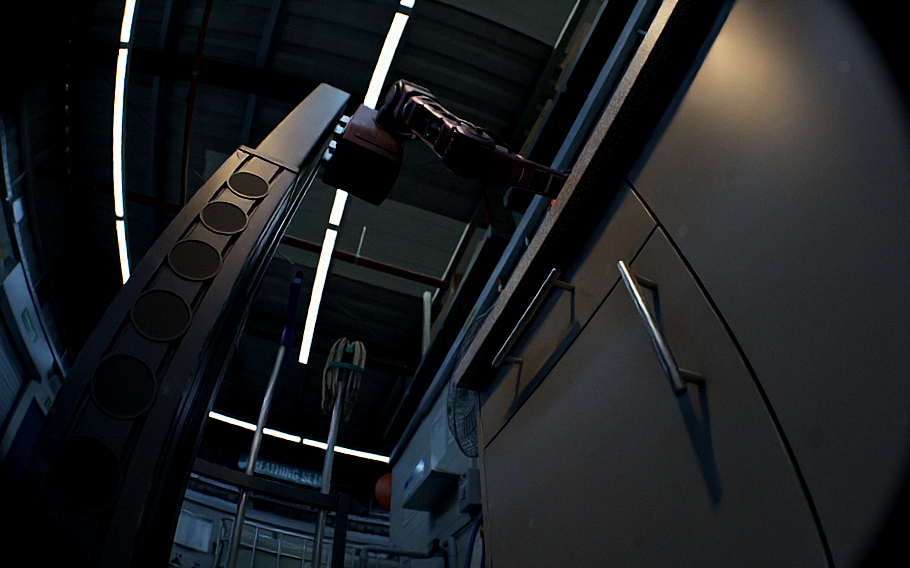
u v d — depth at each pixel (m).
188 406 0.335
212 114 3.234
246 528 4.939
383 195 1.009
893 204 0.177
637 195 0.507
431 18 2.873
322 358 5.227
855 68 0.203
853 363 0.196
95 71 2.693
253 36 2.828
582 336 0.548
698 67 0.416
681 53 0.451
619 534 0.366
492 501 0.644
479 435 0.773
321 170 3.701
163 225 3.893
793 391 0.241
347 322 4.849
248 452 5.946
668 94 0.471
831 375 0.212
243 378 5.530
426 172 3.776
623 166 0.547
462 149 0.776
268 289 4.544
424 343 3.806
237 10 2.664
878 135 0.188
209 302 0.371
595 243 0.575
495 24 2.934
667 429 0.359
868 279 0.195
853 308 0.205
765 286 0.292
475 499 1.946
